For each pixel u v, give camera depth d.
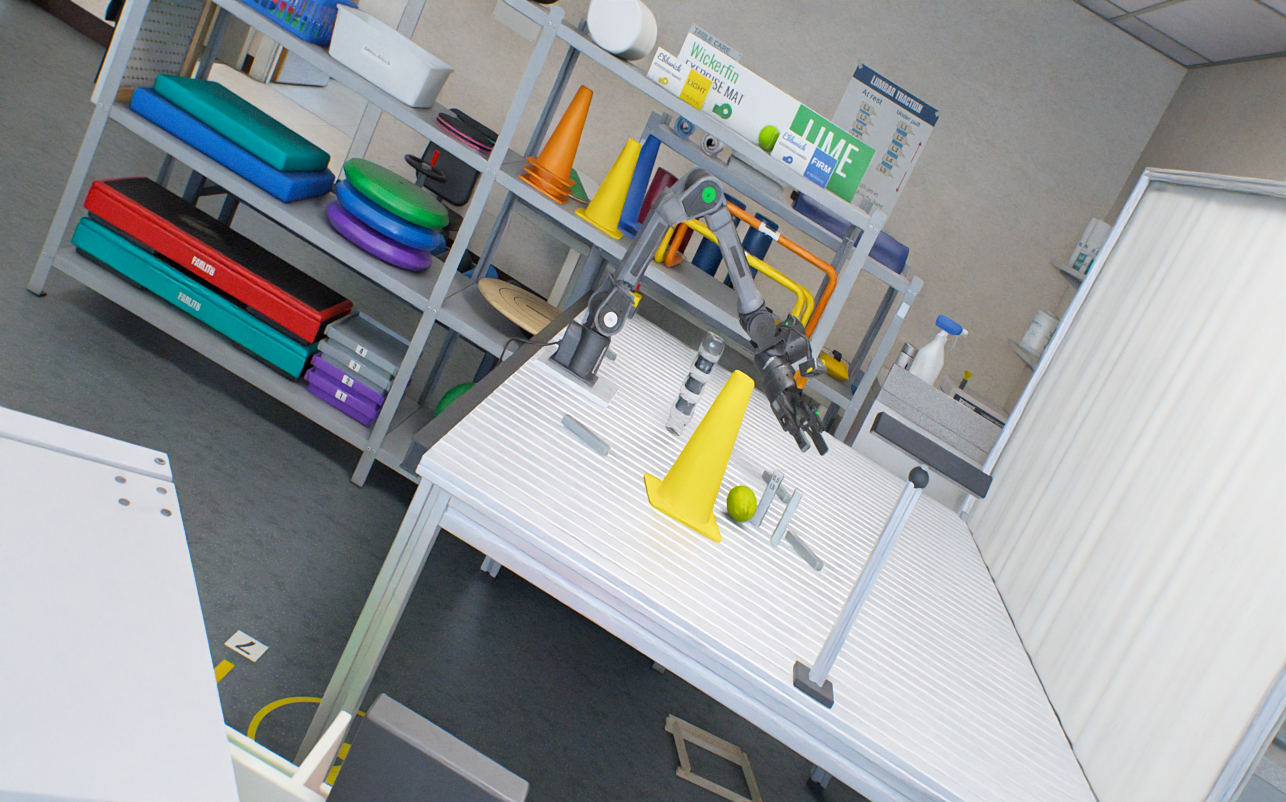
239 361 3.639
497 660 3.217
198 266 3.660
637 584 1.764
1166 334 2.687
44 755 0.805
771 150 3.593
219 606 2.781
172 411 3.459
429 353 5.083
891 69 6.257
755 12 6.269
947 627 2.443
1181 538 2.192
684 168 6.414
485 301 3.894
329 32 3.720
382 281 3.559
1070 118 6.224
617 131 6.415
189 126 3.588
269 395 3.885
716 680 1.779
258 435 3.605
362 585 3.180
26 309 3.540
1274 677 1.702
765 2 6.258
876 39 6.241
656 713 3.442
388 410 3.614
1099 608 2.369
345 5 3.654
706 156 4.040
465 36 6.408
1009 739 2.075
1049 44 6.180
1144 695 2.064
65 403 3.202
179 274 3.675
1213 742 1.812
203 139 3.591
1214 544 2.071
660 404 2.724
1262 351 2.231
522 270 6.566
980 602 2.764
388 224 3.599
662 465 2.341
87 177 4.727
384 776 1.294
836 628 1.761
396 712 1.313
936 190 6.327
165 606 0.998
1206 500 2.172
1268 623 1.823
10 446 1.083
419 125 3.483
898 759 1.754
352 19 3.518
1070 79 6.197
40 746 0.810
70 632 0.916
